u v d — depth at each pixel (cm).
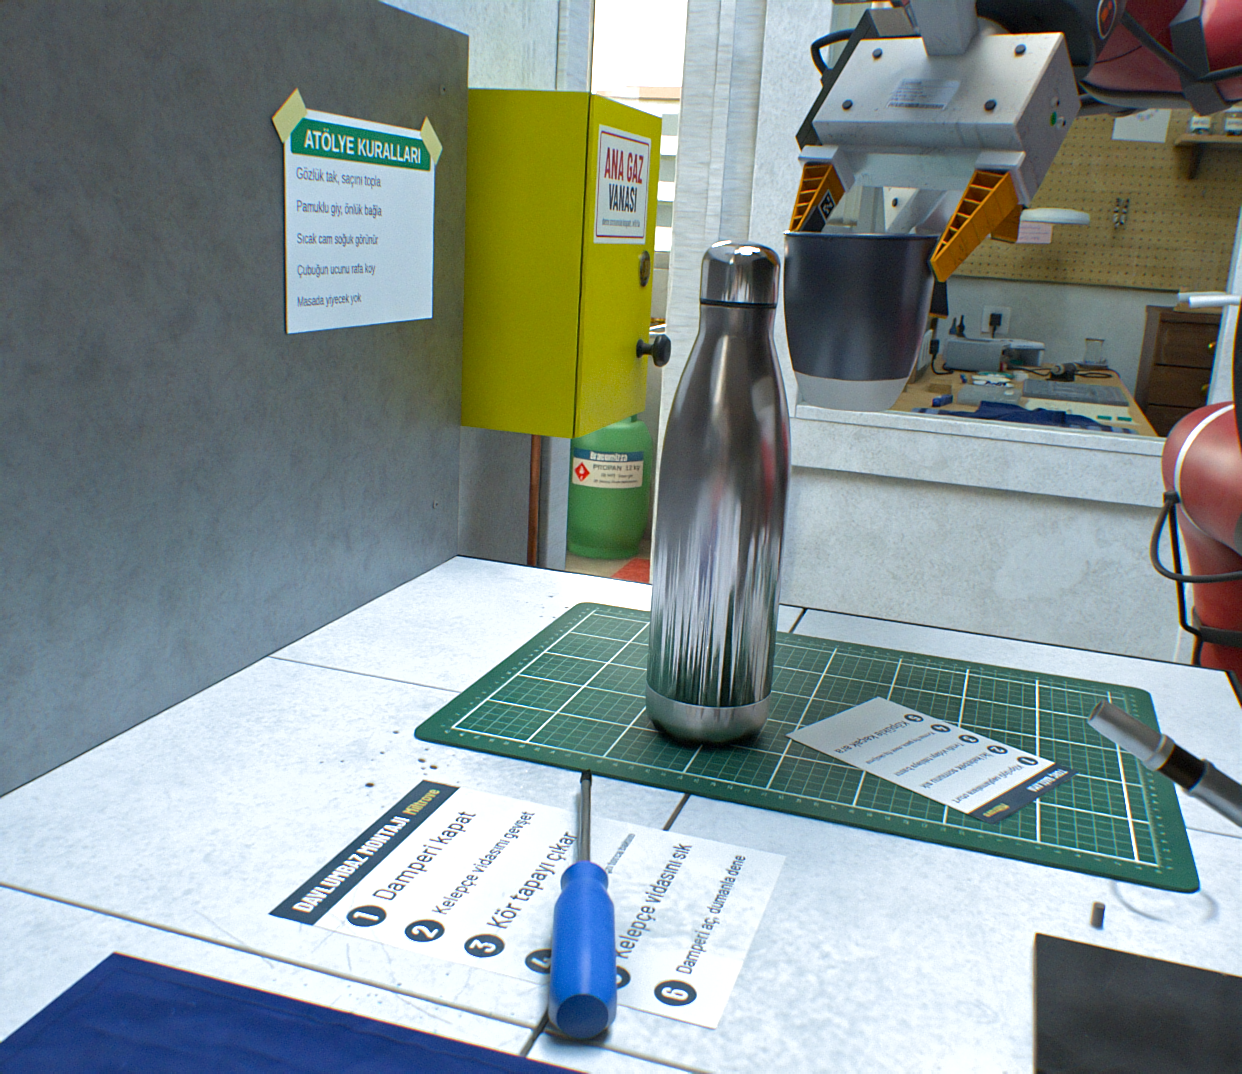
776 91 207.0
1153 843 64.9
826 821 65.7
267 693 78.1
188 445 73.3
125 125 64.9
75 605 65.9
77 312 63.3
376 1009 47.9
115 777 65.6
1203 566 120.4
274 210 78.5
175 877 56.3
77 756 69.8
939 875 60.8
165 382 70.6
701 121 218.4
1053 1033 47.8
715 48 214.9
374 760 69.6
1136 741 46.2
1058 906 58.6
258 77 75.2
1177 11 75.4
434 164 98.3
